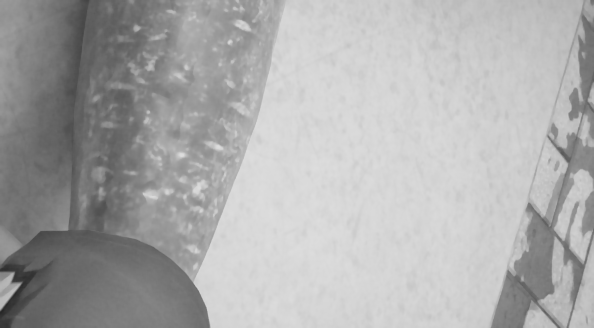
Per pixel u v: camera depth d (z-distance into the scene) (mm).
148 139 221
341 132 303
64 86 245
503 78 352
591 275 2146
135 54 224
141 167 221
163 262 99
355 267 304
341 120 303
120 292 94
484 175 344
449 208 332
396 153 317
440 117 331
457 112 336
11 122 236
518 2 360
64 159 245
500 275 347
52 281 94
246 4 228
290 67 291
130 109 223
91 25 233
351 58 307
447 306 329
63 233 100
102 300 93
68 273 94
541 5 368
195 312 98
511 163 353
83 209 224
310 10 297
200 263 229
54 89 244
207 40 225
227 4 226
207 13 225
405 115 320
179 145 222
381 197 312
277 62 288
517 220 354
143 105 222
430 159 327
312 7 297
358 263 305
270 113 286
